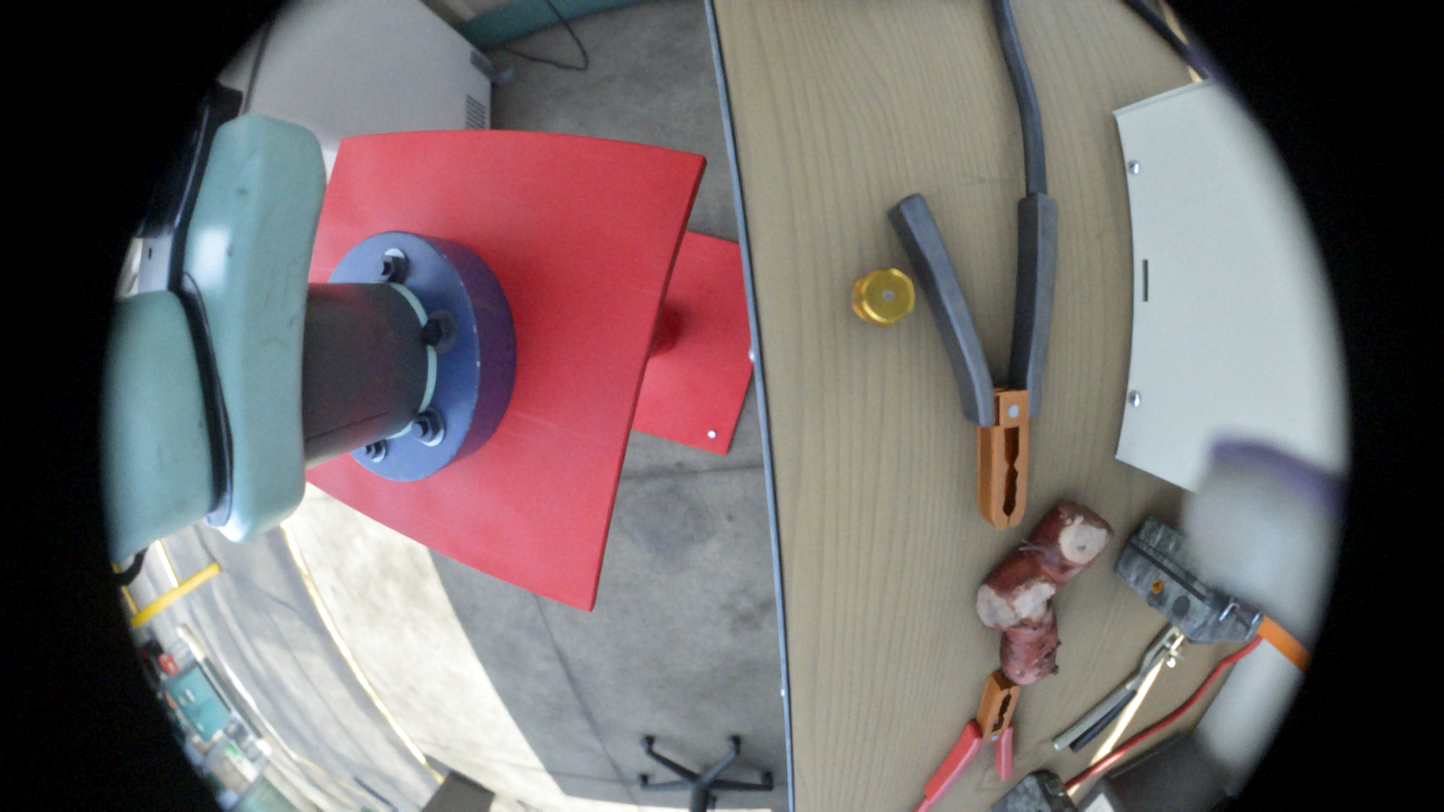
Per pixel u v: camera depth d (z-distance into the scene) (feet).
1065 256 0.513
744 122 0.497
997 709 0.697
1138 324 0.508
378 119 1.575
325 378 0.440
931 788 0.833
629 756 5.062
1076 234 0.500
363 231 0.764
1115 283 0.513
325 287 0.473
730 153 0.509
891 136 0.489
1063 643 0.718
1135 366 0.528
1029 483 0.620
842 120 0.487
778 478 0.638
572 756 5.188
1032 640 0.588
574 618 4.329
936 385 0.586
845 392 0.597
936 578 0.675
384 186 0.732
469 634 4.563
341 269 0.650
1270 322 0.241
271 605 5.144
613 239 0.769
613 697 4.673
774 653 4.318
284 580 4.827
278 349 0.317
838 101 0.478
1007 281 0.535
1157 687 0.788
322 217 0.748
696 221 3.195
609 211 0.753
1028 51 0.407
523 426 0.883
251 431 0.299
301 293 0.329
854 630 0.711
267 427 0.324
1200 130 0.254
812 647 0.725
